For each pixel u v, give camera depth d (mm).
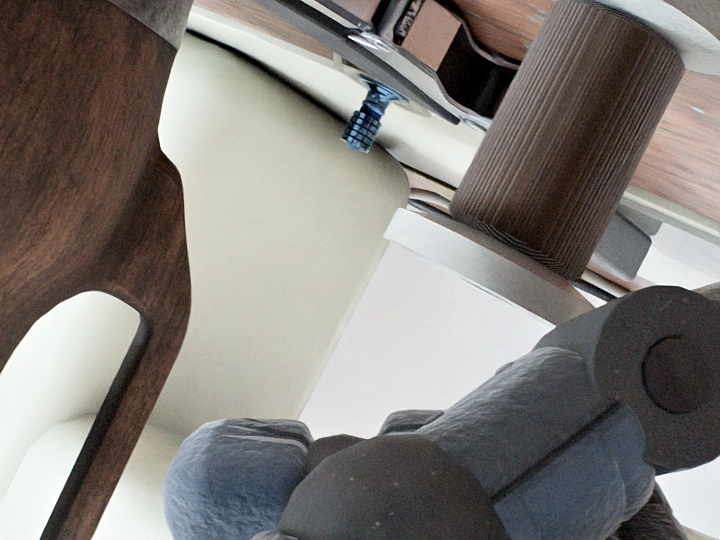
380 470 122
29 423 486
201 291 506
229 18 439
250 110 492
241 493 155
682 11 163
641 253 382
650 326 131
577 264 172
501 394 129
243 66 494
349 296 565
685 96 223
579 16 170
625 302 131
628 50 168
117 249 335
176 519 160
